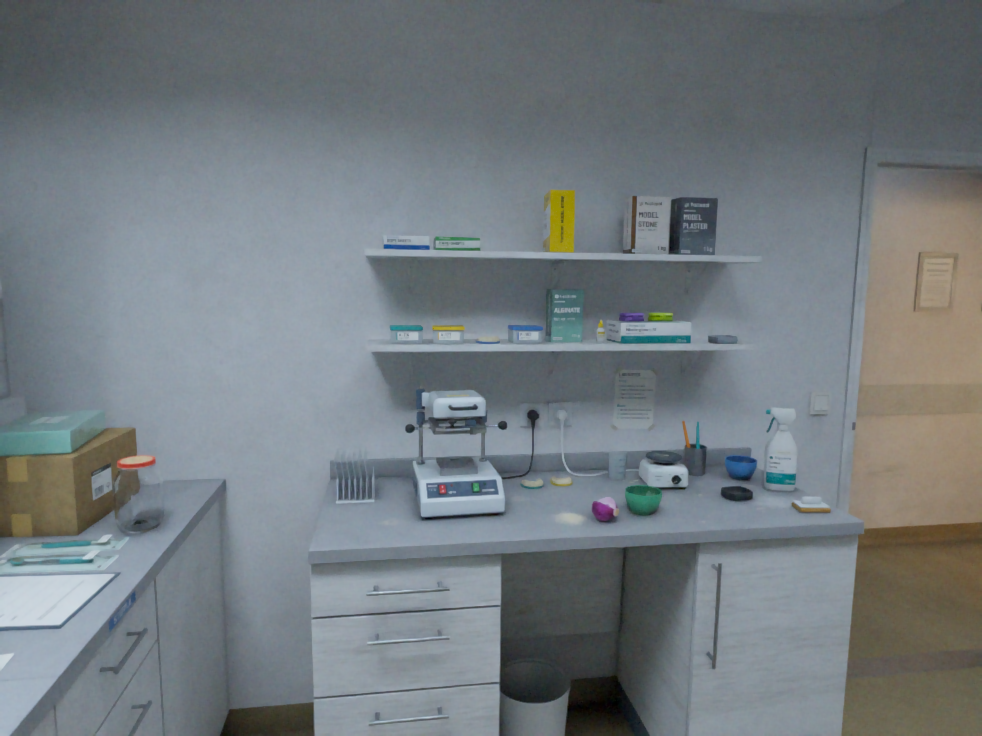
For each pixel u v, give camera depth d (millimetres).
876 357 3781
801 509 1859
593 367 2244
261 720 2217
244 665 2187
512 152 2108
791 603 1815
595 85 2122
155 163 1949
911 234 3715
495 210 2124
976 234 3780
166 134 1944
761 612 1804
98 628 1185
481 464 1962
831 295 2349
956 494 3987
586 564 2291
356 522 1749
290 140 2000
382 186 2059
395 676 1660
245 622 2169
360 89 2012
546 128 2116
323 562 1573
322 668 1627
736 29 2171
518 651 2337
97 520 1705
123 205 1950
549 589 2281
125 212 1953
